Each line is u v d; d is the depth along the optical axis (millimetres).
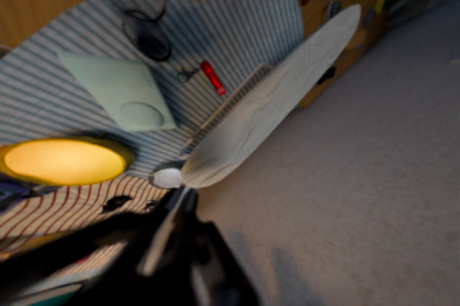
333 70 358
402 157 185
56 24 100
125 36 121
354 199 186
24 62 101
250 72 208
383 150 207
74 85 121
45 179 118
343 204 190
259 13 169
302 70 151
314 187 235
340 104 352
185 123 197
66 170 123
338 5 263
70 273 237
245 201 321
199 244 70
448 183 143
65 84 118
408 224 141
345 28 151
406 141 196
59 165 118
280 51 216
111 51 121
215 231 73
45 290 244
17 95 108
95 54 117
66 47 107
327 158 260
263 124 167
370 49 459
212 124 224
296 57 136
